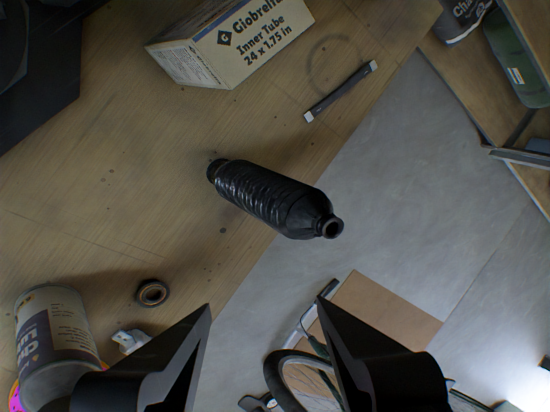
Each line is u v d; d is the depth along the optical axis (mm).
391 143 1786
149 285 425
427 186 2003
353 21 444
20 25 237
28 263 366
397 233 2016
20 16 236
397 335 2314
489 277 2614
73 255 383
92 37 330
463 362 2862
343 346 139
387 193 1883
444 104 1864
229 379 1795
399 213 1972
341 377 151
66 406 246
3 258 354
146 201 400
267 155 449
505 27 1548
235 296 1653
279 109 436
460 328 2658
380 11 456
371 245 1953
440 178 2030
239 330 1726
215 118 405
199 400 1751
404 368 112
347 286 1963
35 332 310
